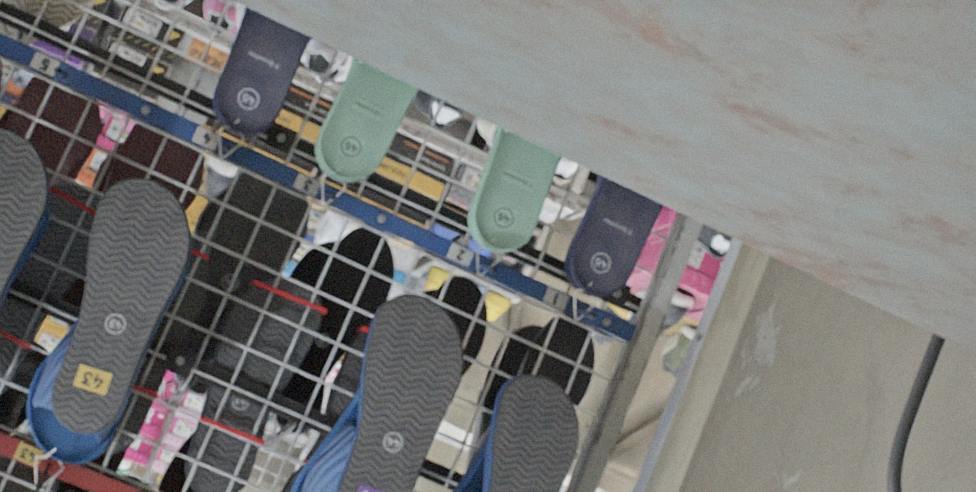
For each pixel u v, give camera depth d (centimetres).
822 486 166.2
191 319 211.6
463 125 447.9
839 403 170.9
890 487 114.6
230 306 214.5
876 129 59.4
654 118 68.4
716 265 416.1
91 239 191.5
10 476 203.2
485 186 214.4
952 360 152.2
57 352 197.9
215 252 223.8
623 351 222.0
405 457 195.8
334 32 75.2
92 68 427.6
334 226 413.6
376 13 70.1
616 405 220.1
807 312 189.5
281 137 213.6
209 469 210.3
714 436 199.9
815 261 79.3
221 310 211.2
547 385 203.3
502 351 218.7
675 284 223.5
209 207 234.1
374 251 228.4
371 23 71.7
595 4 58.8
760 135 65.1
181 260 192.4
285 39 211.0
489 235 214.3
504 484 200.2
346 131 211.6
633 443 484.8
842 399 170.7
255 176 213.3
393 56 75.1
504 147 216.0
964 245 67.9
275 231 226.5
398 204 217.4
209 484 210.2
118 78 402.1
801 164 66.5
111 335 190.3
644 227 219.0
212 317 223.2
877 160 62.4
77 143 220.5
